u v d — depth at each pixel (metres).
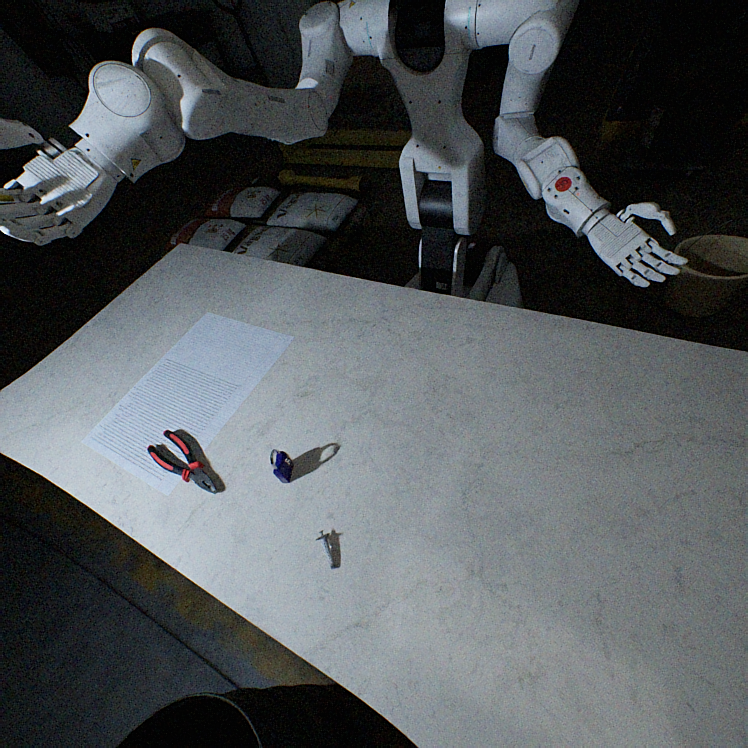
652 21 3.556
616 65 3.618
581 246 2.153
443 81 0.847
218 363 0.925
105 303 2.637
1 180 4.456
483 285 1.454
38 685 1.313
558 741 0.451
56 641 1.369
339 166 3.321
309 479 0.697
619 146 2.751
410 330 0.884
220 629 1.283
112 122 0.493
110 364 0.993
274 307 1.021
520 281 2.065
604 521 0.573
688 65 2.179
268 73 4.906
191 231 2.472
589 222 0.719
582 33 4.291
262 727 0.685
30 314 2.716
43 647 1.369
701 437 0.623
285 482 0.698
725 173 2.327
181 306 1.094
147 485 0.749
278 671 1.183
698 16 2.371
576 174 0.711
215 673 1.210
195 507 0.703
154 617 1.342
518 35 0.727
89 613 1.394
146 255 2.949
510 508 0.608
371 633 0.537
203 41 4.234
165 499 0.723
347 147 3.540
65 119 3.970
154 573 1.436
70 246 3.291
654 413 0.662
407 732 0.470
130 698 1.227
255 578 0.609
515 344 0.806
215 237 2.407
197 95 0.513
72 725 1.235
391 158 3.051
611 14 4.381
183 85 0.516
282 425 0.781
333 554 0.612
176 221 3.216
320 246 2.263
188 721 0.813
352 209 2.482
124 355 1.005
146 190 3.767
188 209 3.318
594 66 3.706
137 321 1.087
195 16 4.136
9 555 1.597
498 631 0.513
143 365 0.967
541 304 1.936
